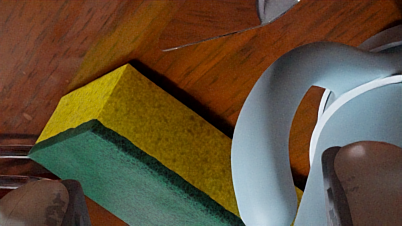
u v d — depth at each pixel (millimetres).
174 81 420
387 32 318
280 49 367
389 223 159
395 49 311
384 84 304
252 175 266
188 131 423
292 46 362
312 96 384
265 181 265
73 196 174
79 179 458
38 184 176
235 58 385
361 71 300
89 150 422
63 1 404
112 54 423
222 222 424
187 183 419
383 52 313
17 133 540
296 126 408
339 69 295
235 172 271
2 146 533
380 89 303
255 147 268
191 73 409
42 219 169
